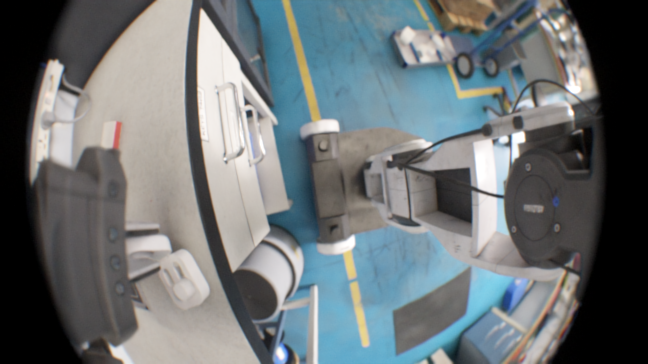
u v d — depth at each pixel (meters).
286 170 1.060
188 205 0.158
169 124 0.161
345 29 1.088
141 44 0.167
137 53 0.166
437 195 0.319
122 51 0.168
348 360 1.010
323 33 1.087
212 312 0.154
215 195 0.218
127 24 0.172
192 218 0.158
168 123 0.161
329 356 1.014
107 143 0.146
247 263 0.673
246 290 0.645
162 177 0.159
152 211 0.158
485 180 0.176
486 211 0.174
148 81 0.164
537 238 0.072
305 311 1.030
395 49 1.065
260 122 0.892
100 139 0.162
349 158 0.890
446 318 1.009
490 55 0.907
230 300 0.157
